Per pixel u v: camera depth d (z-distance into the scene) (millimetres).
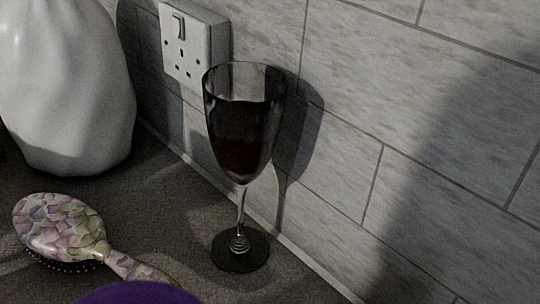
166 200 572
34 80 481
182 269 486
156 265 489
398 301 420
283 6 385
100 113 525
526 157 278
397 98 333
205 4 469
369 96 352
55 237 455
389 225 390
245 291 469
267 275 487
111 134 552
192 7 469
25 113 506
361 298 461
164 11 470
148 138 678
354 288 464
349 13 336
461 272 351
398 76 325
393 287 417
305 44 383
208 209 563
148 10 564
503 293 329
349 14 337
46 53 473
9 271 471
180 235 525
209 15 453
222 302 456
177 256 500
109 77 514
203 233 530
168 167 625
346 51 352
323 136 410
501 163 292
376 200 390
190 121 594
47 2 466
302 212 481
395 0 304
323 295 470
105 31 511
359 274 448
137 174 609
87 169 564
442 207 340
